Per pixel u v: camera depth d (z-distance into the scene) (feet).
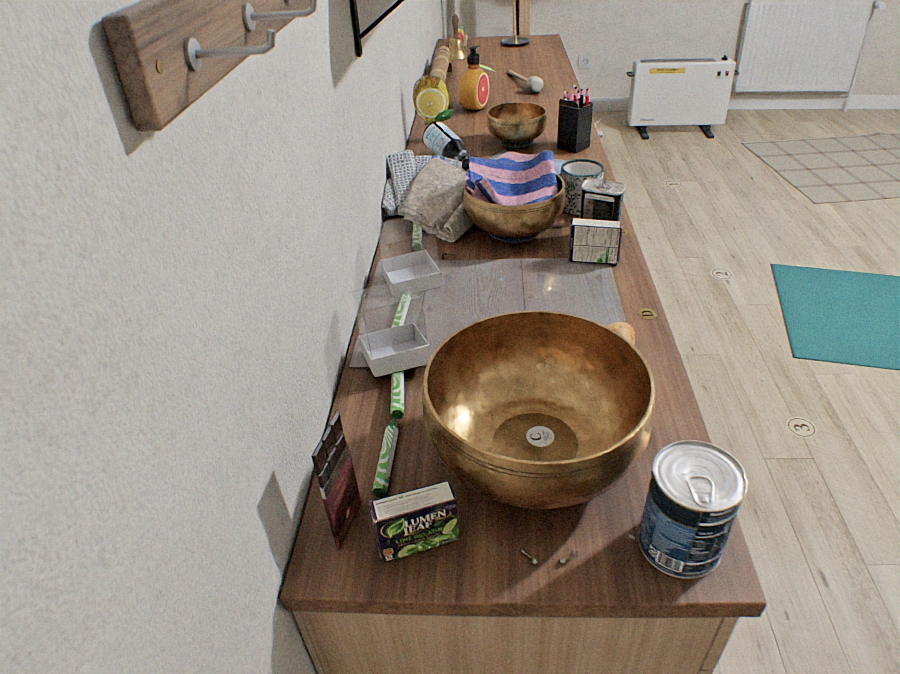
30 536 0.992
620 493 2.390
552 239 3.943
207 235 1.658
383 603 2.101
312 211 2.624
